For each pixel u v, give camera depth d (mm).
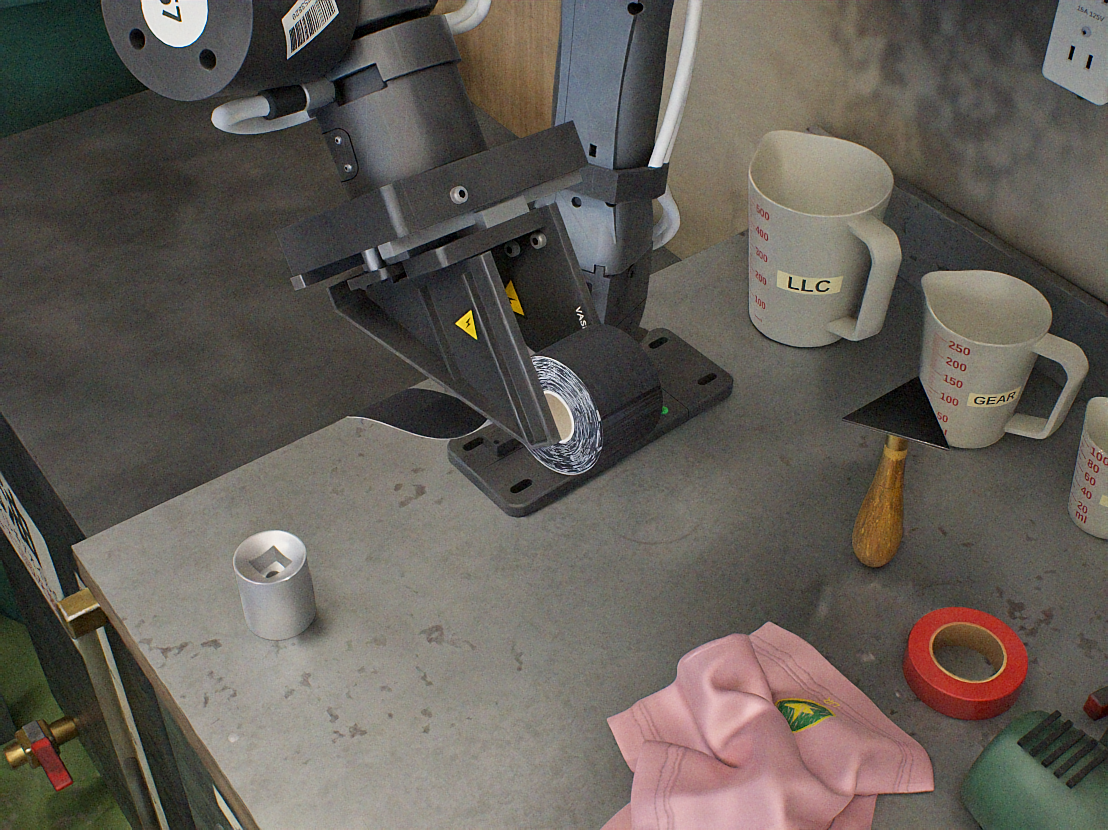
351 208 515
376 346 1089
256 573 813
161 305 1124
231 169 1260
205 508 908
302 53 489
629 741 781
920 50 990
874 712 794
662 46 786
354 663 822
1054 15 890
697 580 866
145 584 864
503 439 925
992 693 783
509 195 536
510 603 853
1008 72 937
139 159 1271
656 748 763
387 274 530
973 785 711
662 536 891
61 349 1087
